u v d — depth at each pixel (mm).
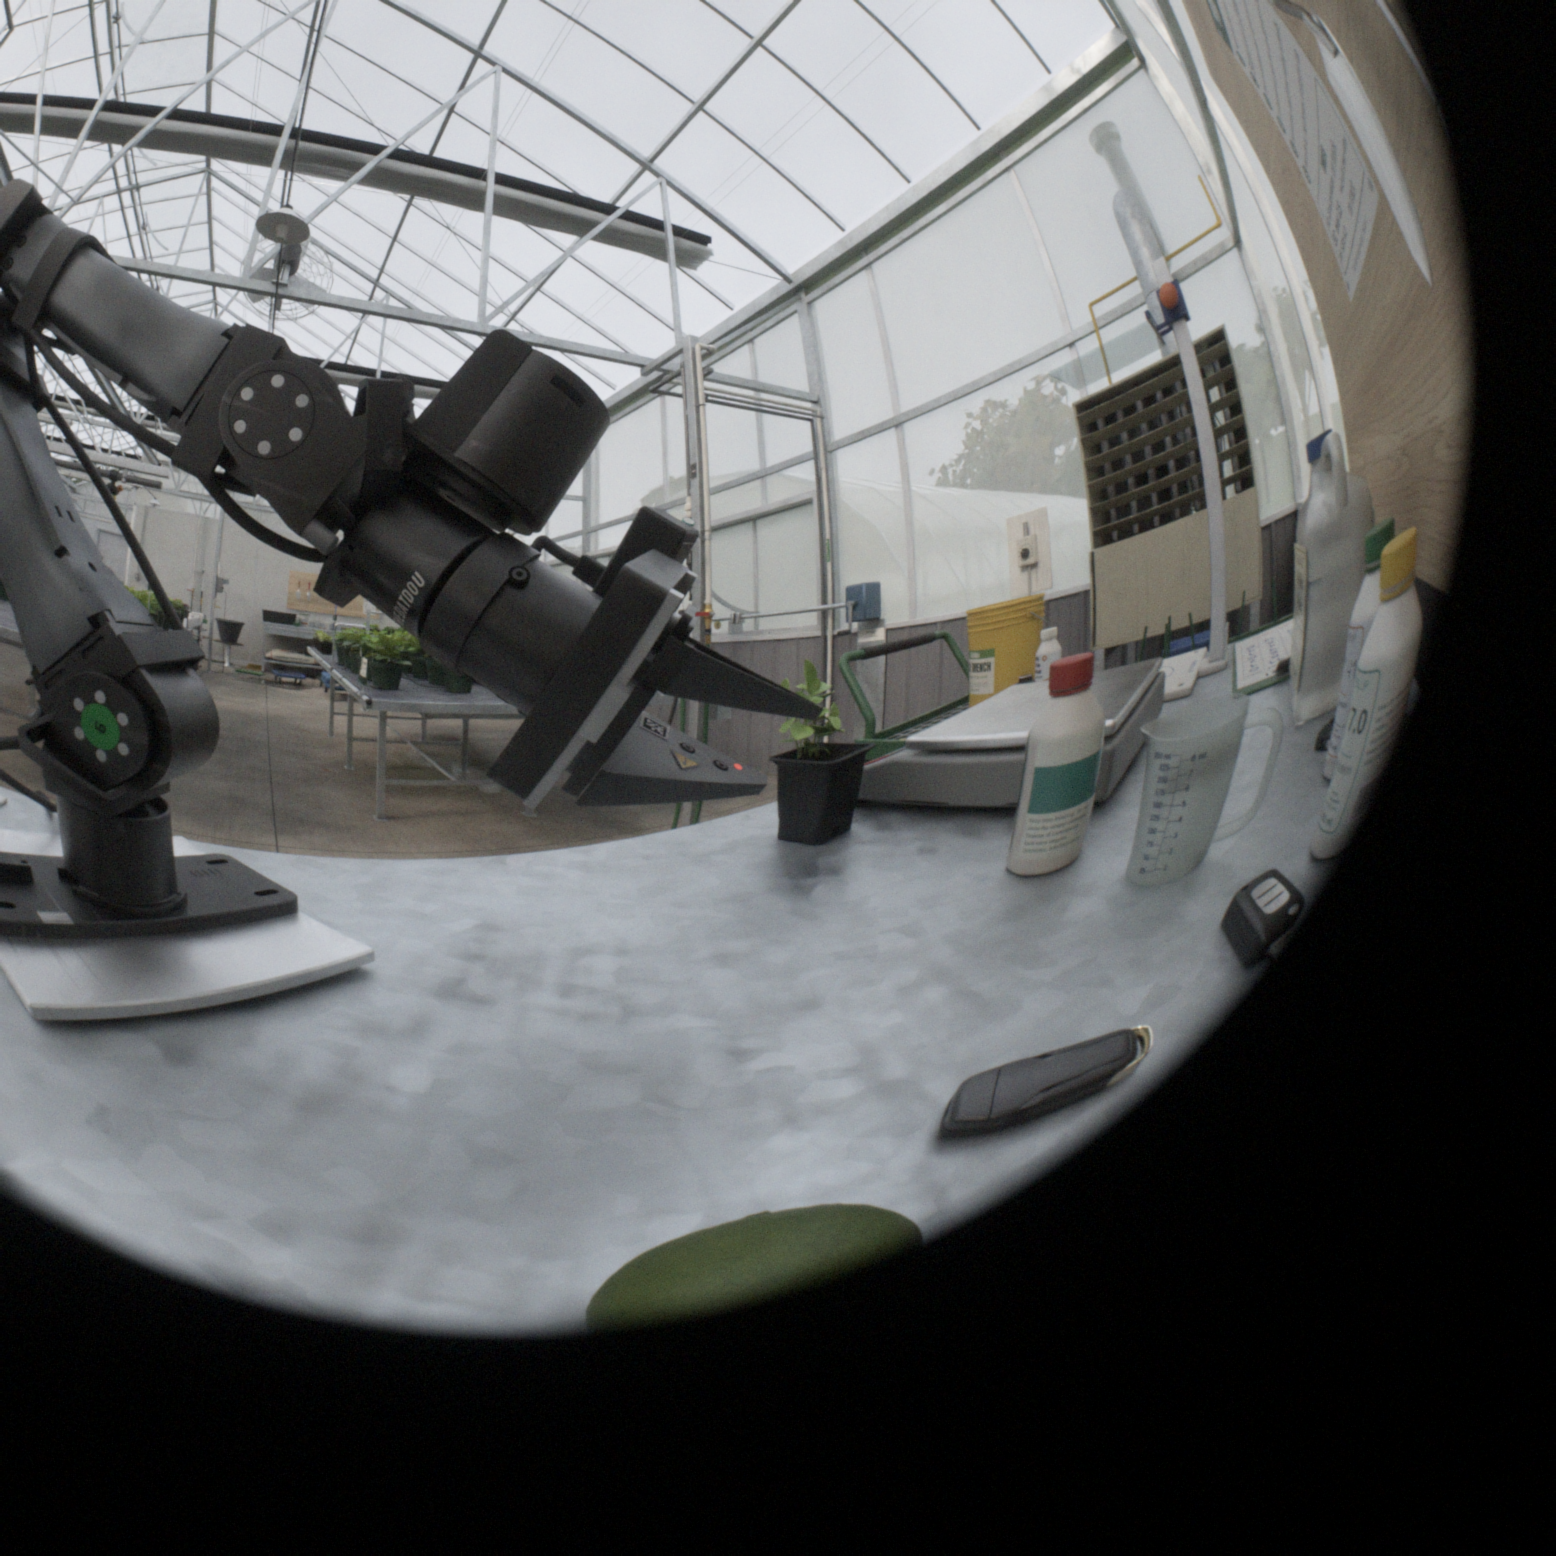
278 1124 61
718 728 4031
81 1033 69
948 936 145
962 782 315
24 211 281
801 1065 89
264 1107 69
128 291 277
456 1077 110
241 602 9675
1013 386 2496
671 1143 60
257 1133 52
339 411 250
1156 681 268
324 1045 120
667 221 3925
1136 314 1770
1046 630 600
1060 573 1989
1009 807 276
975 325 2789
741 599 4356
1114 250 1902
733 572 4520
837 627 3306
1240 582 645
